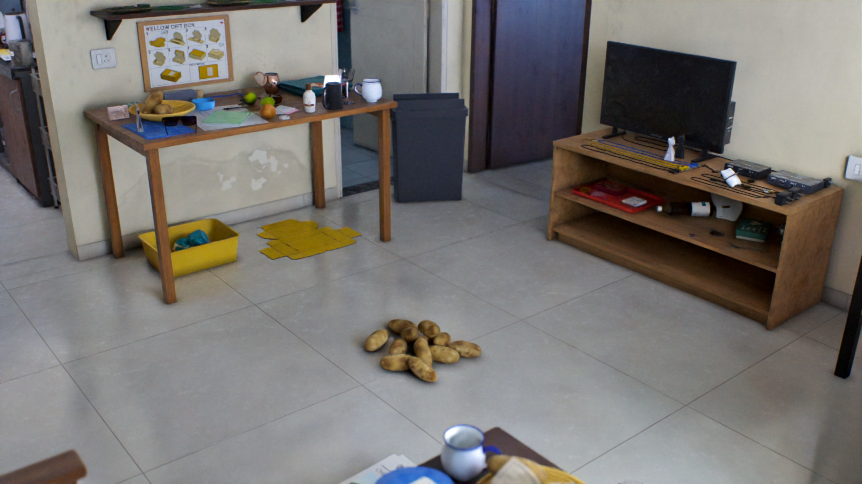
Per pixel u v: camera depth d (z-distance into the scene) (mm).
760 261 3471
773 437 2779
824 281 3718
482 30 5159
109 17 3601
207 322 3509
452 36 5176
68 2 3696
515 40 5305
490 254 4220
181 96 3930
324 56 4632
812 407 2948
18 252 4187
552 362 3229
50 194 4804
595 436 2780
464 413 2900
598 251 4195
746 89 3795
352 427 2816
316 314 3587
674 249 4102
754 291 3661
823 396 3016
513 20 5244
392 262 4117
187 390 3018
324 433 2782
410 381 3091
